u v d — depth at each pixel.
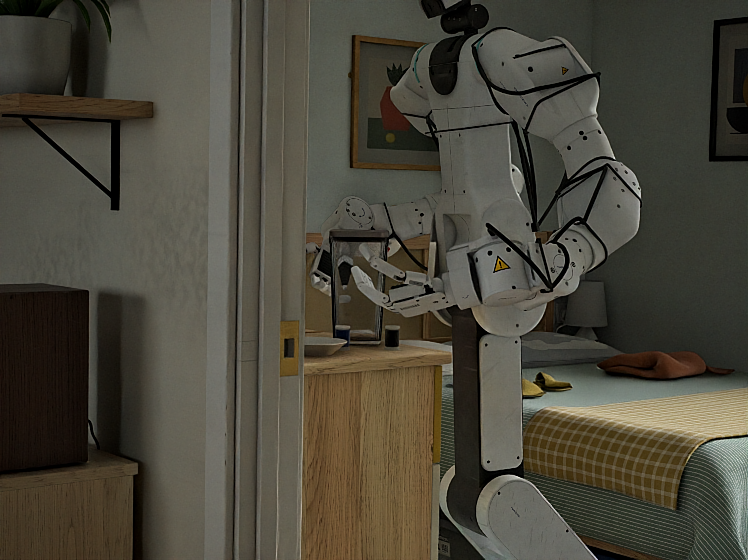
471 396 2.641
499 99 2.432
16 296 1.989
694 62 5.482
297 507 1.977
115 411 2.201
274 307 1.915
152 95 2.081
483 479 2.639
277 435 1.932
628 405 4.097
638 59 5.711
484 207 2.553
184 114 2.007
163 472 2.082
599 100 5.888
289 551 1.973
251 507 1.927
